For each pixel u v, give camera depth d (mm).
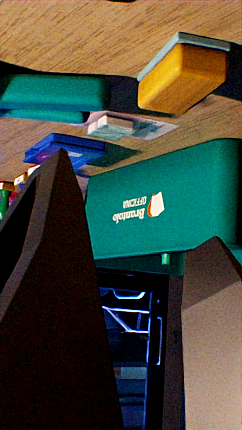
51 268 88
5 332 70
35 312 77
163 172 861
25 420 62
